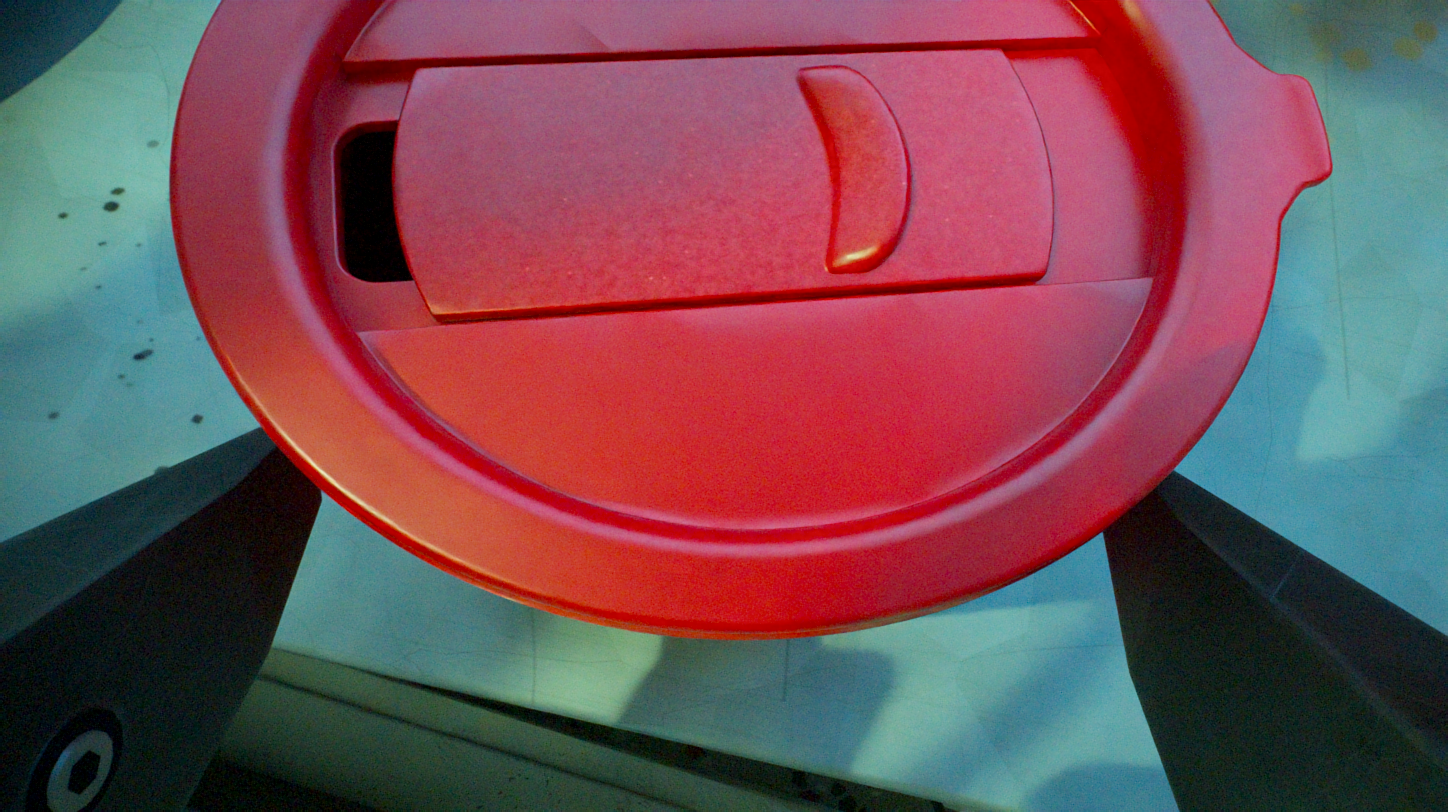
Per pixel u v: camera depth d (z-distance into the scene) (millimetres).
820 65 90
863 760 174
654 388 82
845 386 84
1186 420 83
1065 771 177
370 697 606
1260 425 196
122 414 172
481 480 75
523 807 592
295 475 100
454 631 170
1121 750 179
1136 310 88
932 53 92
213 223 77
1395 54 219
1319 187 210
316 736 588
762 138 88
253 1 81
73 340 173
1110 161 94
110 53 185
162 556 80
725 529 78
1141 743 180
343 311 81
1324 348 202
